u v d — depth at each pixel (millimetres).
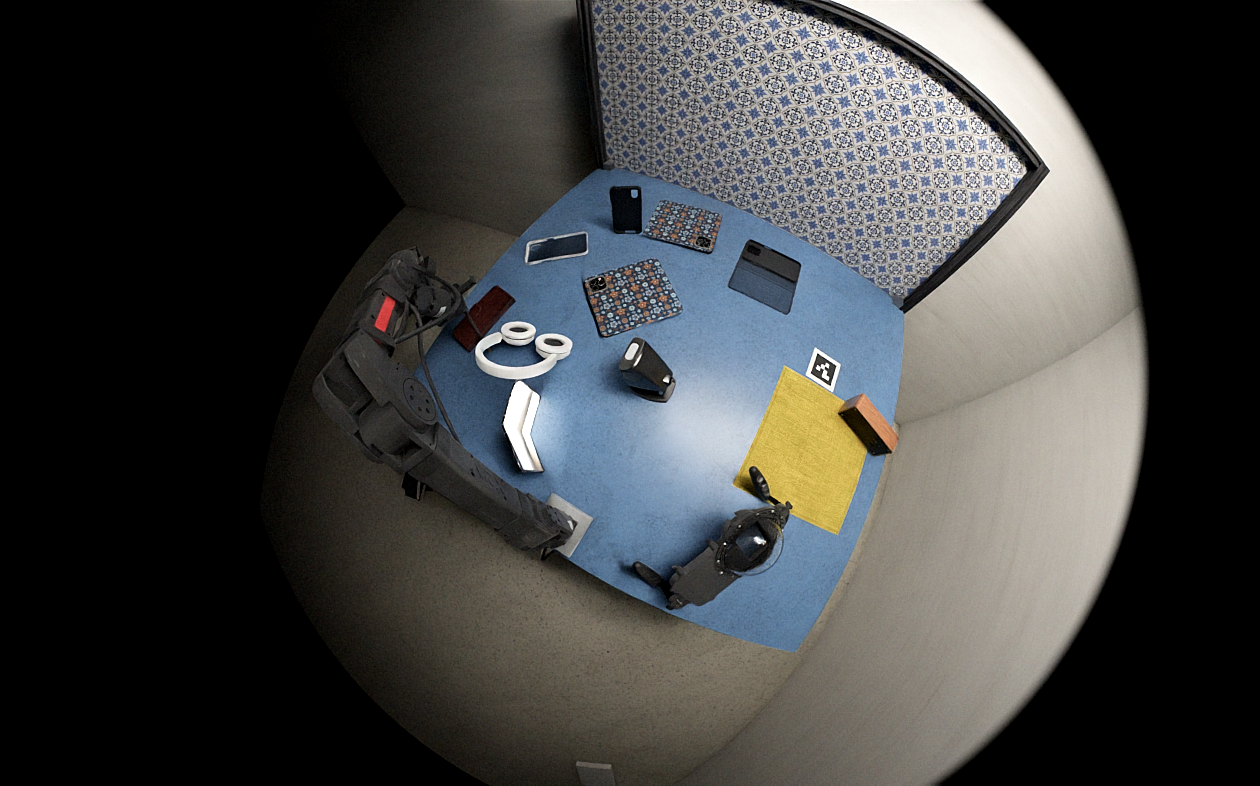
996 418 628
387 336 220
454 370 599
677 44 371
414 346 1561
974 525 539
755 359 608
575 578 1160
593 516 504
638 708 872
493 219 1753
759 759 468
